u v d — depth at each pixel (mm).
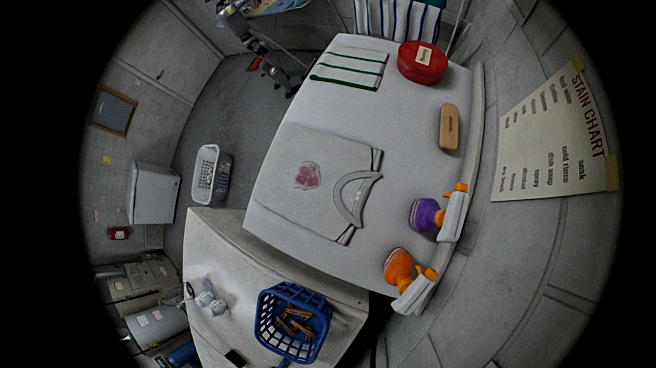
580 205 59
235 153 1520
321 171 468
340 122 486
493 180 292
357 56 501
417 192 444
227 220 545
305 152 477
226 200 1483
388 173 457
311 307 283
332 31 1202
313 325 350
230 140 1549
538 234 128
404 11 384
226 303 388
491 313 148
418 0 474
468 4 440
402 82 479
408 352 279
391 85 482
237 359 332
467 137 440
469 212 354
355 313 349
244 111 1566
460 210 218
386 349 390
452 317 231
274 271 396
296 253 464
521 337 68
